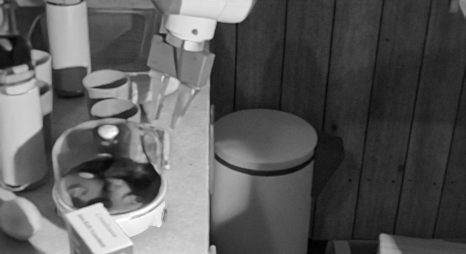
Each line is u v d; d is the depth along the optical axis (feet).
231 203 6.968
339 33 7.455
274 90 7.741
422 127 7.997
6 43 3.937
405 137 8.056
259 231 7.014
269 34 7.440
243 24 7.382
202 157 4.635
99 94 4.511
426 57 7.603
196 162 4.583
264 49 7.517
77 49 5.078
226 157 6.781
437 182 8.344
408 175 8.286
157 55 4.500
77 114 5.053
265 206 6.878
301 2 7.292
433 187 8.374
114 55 6.802
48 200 4.198
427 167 8.244
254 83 7.696
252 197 6.841
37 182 4.247
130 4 6.848
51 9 4.935
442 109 7.899
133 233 3.834
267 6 7.299
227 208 7.027
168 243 3.903
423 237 8.709
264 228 6.998
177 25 4.291
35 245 3.857
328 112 7.881
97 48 6.769
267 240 7.069
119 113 4.434
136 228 3.815
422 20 7.413
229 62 7.578
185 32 4.291
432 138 8.066
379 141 8.070
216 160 6.928
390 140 8.068
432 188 8.381
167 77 4.567
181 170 4.502
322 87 7.744
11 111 3.975
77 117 5.018
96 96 4.525
